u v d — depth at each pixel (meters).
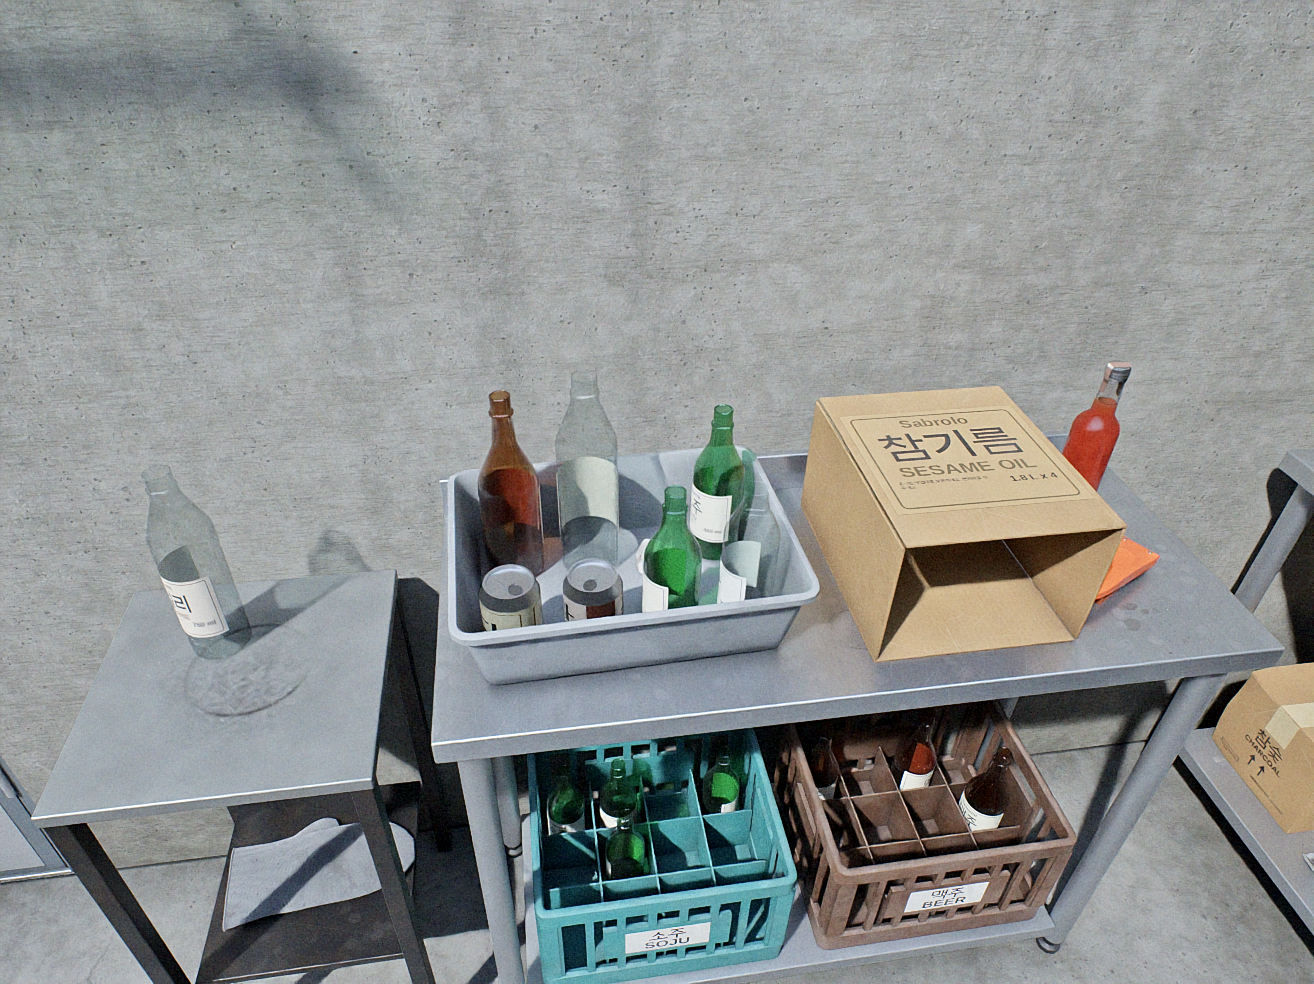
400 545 1.284
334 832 1.426
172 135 0.916
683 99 0.971
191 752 1.018
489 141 0.967
